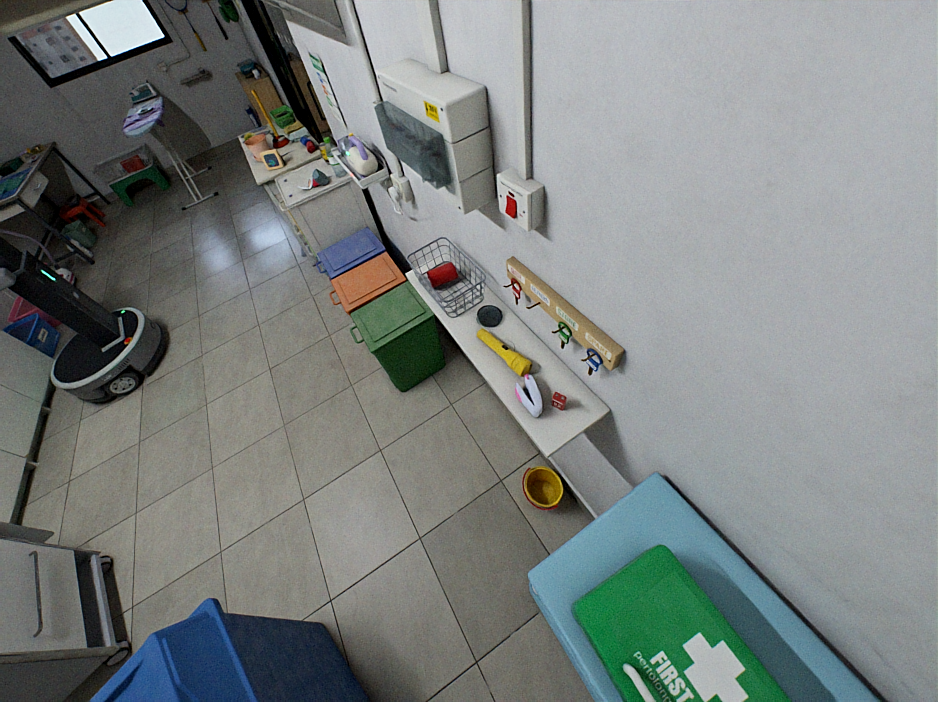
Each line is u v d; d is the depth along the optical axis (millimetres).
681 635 499
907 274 268
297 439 1852
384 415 1842
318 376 2085
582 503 1354
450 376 1910
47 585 1292
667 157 396
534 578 652
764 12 268
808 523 466
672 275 469
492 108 637
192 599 1469
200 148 4609
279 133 2661
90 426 2184
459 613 1275
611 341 658
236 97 4483
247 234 3268
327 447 1791
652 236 467
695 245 418
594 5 382
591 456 1054
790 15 256
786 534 511
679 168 390
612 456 921
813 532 466
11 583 1196
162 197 4207
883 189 258
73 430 2190
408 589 1351
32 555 1328
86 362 2196
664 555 561
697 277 437
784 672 515
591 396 829
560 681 1113
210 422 2028
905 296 275
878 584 415
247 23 3316
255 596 1434
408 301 1680
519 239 788
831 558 460
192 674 704
